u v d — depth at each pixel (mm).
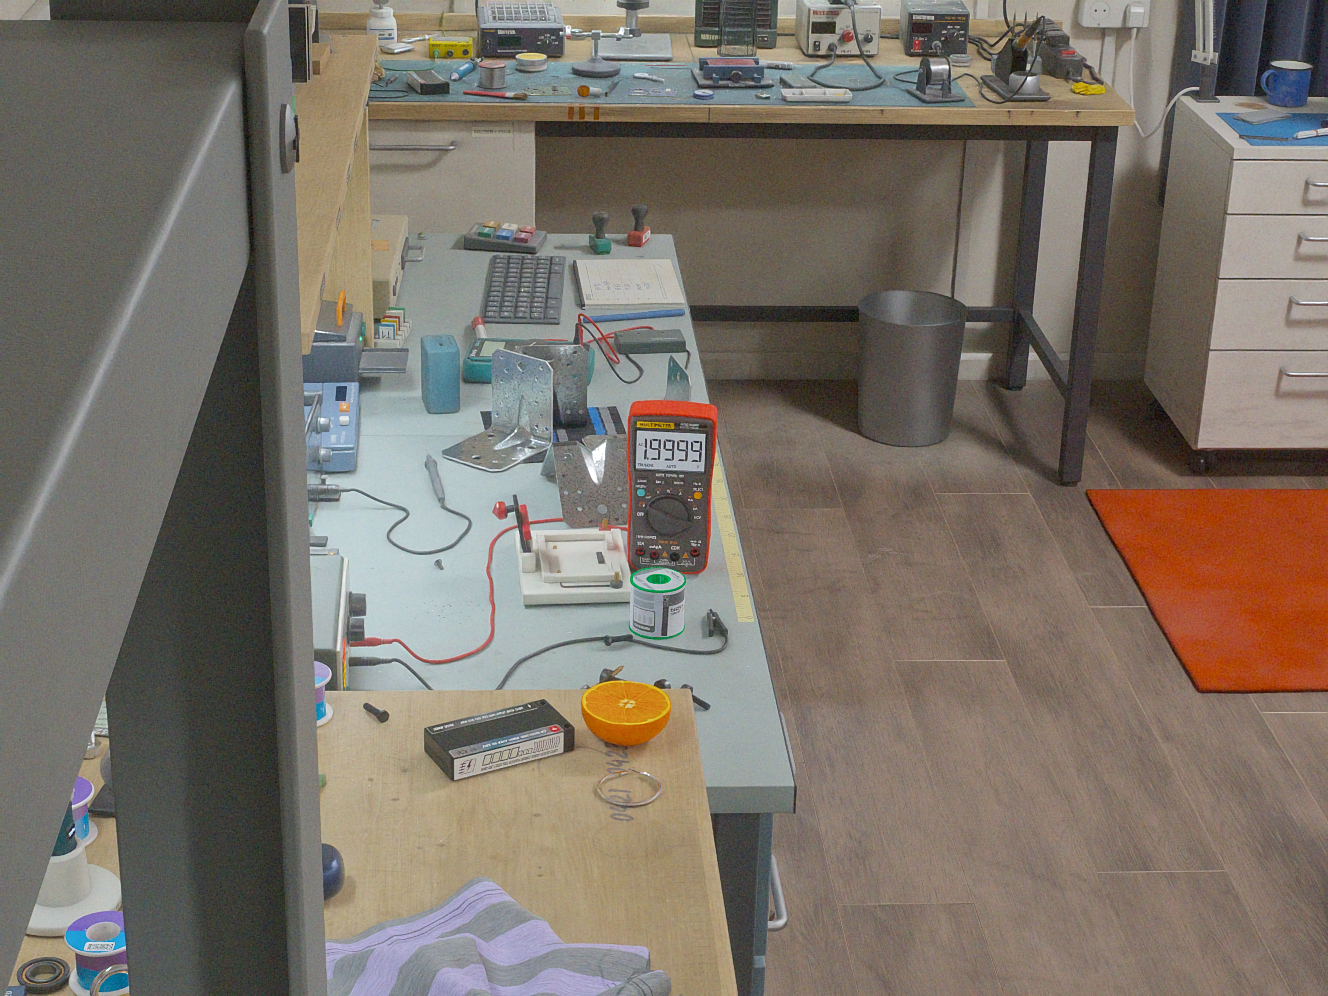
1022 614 4116
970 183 5025
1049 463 4767
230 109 294
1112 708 3803
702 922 1616
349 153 2323
